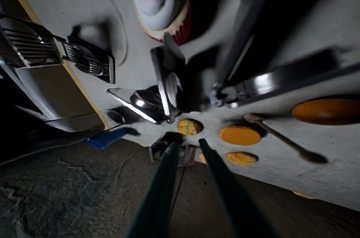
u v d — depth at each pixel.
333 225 0.242
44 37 0.130
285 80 0.058
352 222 0.252
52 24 0.157
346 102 0.079
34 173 0.294
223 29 0.097
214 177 0.051
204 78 0.134
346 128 0.117
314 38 0.083
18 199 0.231
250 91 0.080
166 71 0.086
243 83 0.079
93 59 0.155
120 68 0.169
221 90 0.137
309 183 0.203
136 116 0.252
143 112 0.117
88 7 0.124
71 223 0.202
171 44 0.075
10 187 0.253
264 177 0.243
